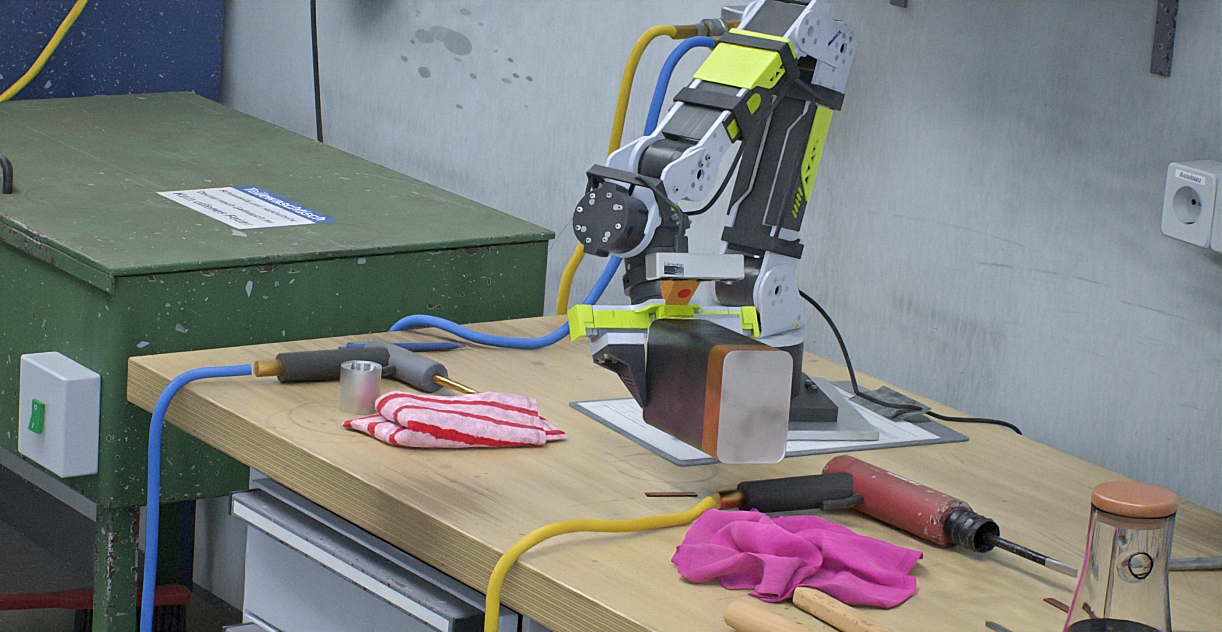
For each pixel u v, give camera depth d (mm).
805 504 3265
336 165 4390
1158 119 3452
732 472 3403
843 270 3881
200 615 4820
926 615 3020
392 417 3428
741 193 3543
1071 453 3603
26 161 4298
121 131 4511
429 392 3614
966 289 3714
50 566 5532
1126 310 3516
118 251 3872
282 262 3920
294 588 3503
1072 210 3567
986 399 3704
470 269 4058
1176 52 3422
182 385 3577
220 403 3524
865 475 3276
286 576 3514
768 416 3178
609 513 3249
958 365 3737
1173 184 3369
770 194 3525
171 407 3605
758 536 3104
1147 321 3492
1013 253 3647
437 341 3817
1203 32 3389
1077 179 3556
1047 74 3578
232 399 3541
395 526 3262
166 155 4384
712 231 4073
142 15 4837
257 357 3705
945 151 3721
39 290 3959
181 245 3919
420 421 3394
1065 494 3401
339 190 4249
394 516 3262
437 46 4519
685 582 3067
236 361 3684
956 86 3696
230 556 5108
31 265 3970
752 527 3110
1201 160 3389
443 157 4532
